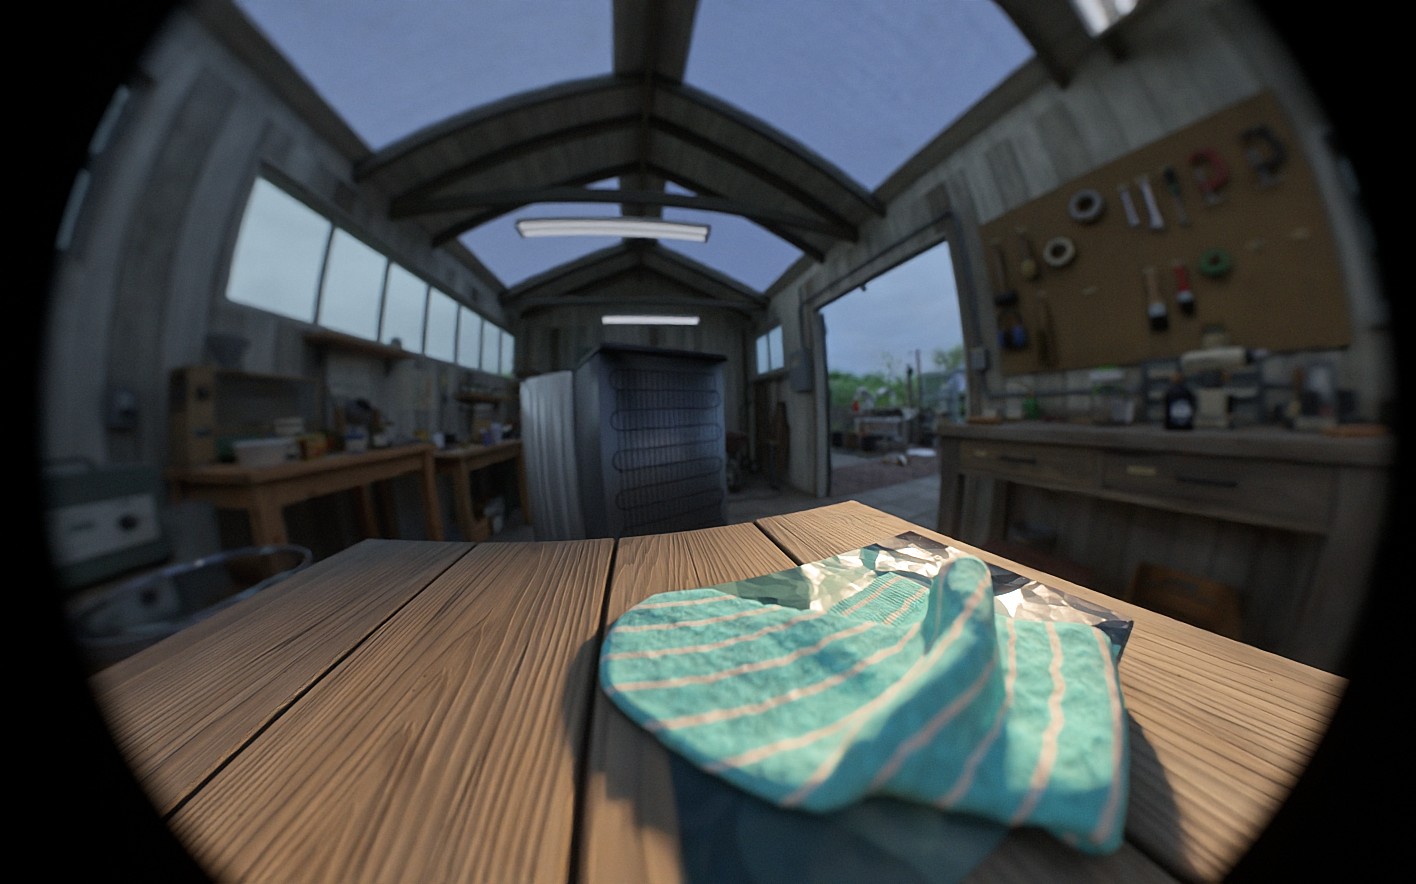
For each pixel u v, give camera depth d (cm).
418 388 154.8
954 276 126.0
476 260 204.6
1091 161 50.2
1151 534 46.3
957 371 494.2
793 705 7.9
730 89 123.2
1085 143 49.4
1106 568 59.2
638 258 363.1
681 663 10.3
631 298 321.8
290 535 58.3
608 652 10.8
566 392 126.3
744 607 14.2
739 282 350.3
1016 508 100.4
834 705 7.6
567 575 18.2
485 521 181.0
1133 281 48.9
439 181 114.2
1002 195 89.5
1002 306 101.8
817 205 185.7
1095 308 63.5
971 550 17.2
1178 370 36.5
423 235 141.0
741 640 11.6
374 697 5.6
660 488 100.1
